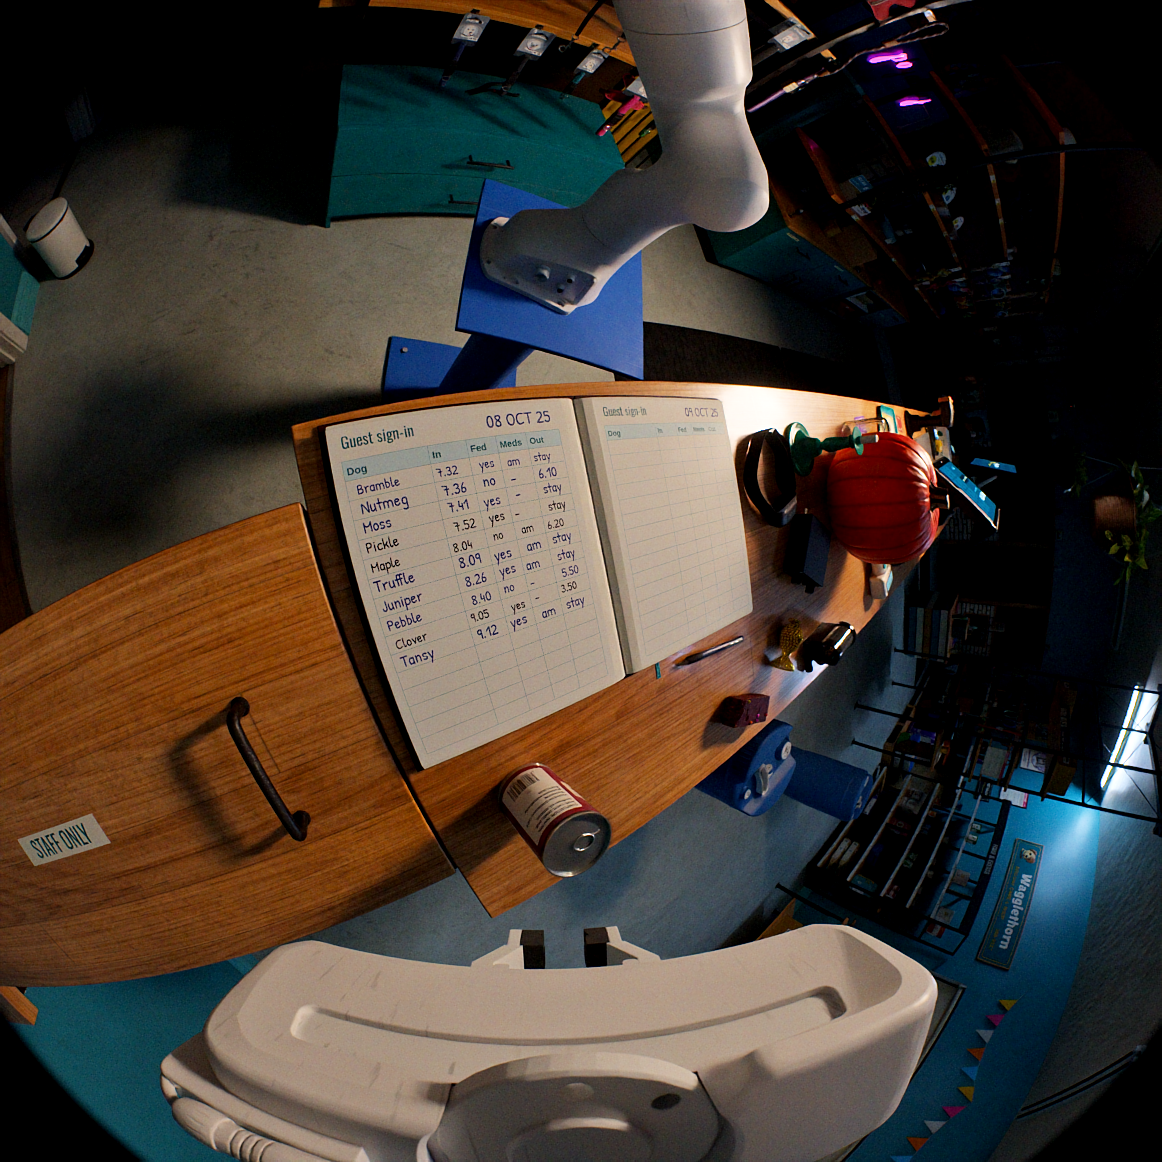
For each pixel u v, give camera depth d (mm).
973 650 5254
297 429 269
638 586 458
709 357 1825
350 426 283
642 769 507
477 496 350
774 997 70
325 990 66
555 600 402
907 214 1484
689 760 558
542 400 375
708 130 234
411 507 319
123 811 182
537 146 772
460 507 343
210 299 709
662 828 1940
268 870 265
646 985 86
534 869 429
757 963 89
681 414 475
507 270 495
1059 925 1283
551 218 435
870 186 1010
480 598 360
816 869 3225
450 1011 70
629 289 631
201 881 222
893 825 3284
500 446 357
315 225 834
